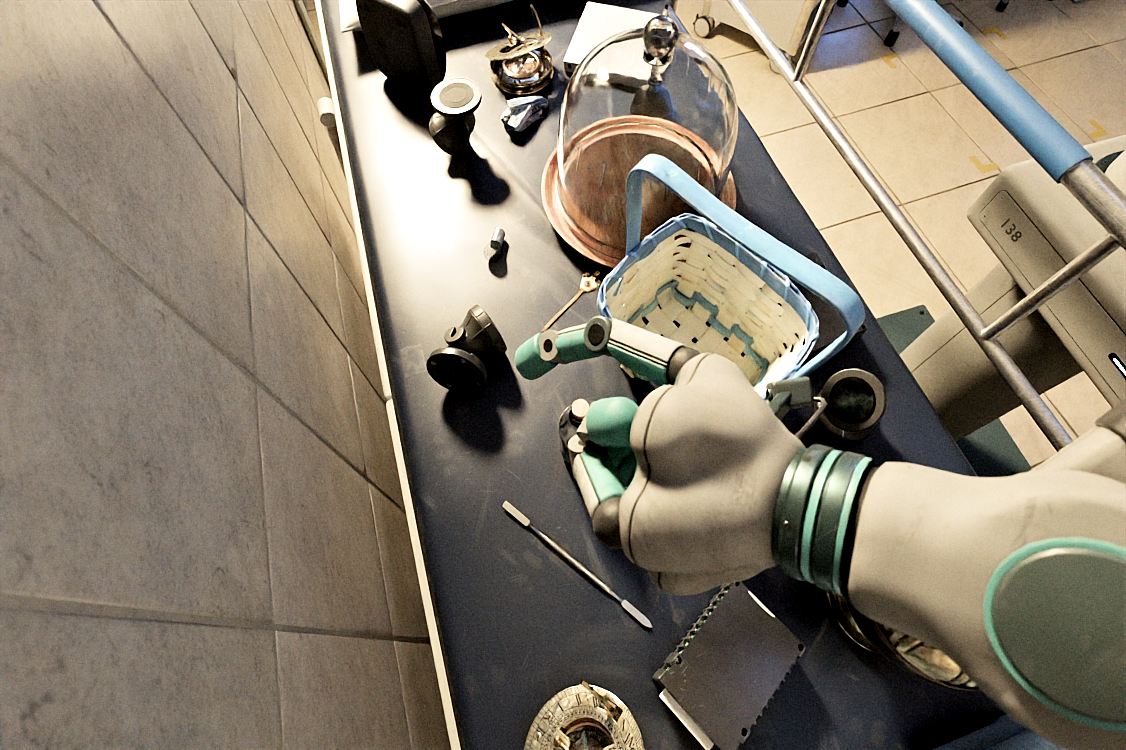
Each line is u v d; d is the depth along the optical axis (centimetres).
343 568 56.0
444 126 68.7
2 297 24.0
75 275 28.9
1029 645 16.7
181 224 41.9
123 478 28.3
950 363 79.8
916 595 19.1
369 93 78.6
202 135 50.6
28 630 20.9
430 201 69.6
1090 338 54.3
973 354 75.6
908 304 158.8
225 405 41.1
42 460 23.7
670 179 39.8
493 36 84.4
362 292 108.2
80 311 28.5
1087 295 53.6
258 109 70.8
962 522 18.4
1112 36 214.0
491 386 58.3
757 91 199.1
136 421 30.5
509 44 78.5
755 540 23.7
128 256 34.0
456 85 67.0
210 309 42.9
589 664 46.7
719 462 24.3
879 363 59.6
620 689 45.8
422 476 54.0
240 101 64.5
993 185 60.5
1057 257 55.5
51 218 28.3
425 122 75.9
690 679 42.9
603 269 65.0
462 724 45.5
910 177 180.7
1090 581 15.8
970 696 45.6
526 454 55.0
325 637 47.2
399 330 61.2
